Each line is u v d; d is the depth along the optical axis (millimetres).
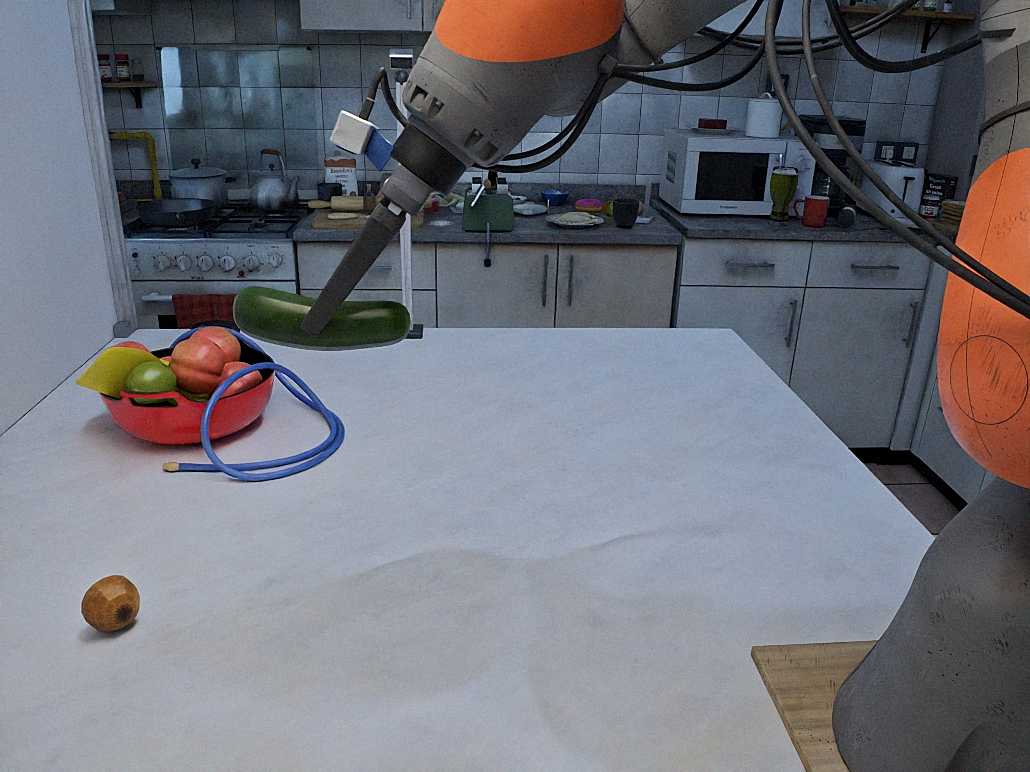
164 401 1099
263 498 1032
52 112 1326
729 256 2632
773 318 2727
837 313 2732
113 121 2899
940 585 573
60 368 1365
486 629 808
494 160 634
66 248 1385
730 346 1621
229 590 854
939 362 502
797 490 1082
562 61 586
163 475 1080
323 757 652
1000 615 528
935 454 2773
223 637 784
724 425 1271
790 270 2662
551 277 2621
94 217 1495
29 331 1261
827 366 2810
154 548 921
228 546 930
